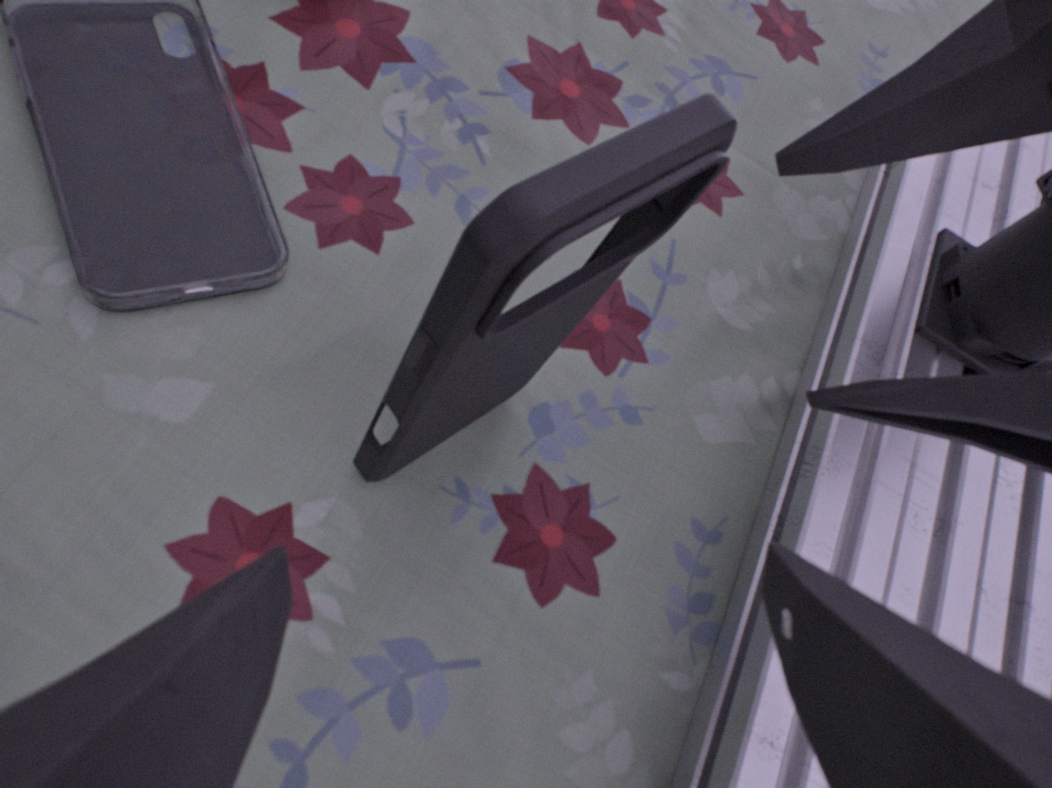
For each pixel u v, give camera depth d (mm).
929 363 364
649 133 174
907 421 198
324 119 354
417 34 393
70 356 279
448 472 309
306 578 277
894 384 186
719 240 408
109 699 83
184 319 298
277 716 258
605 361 355
